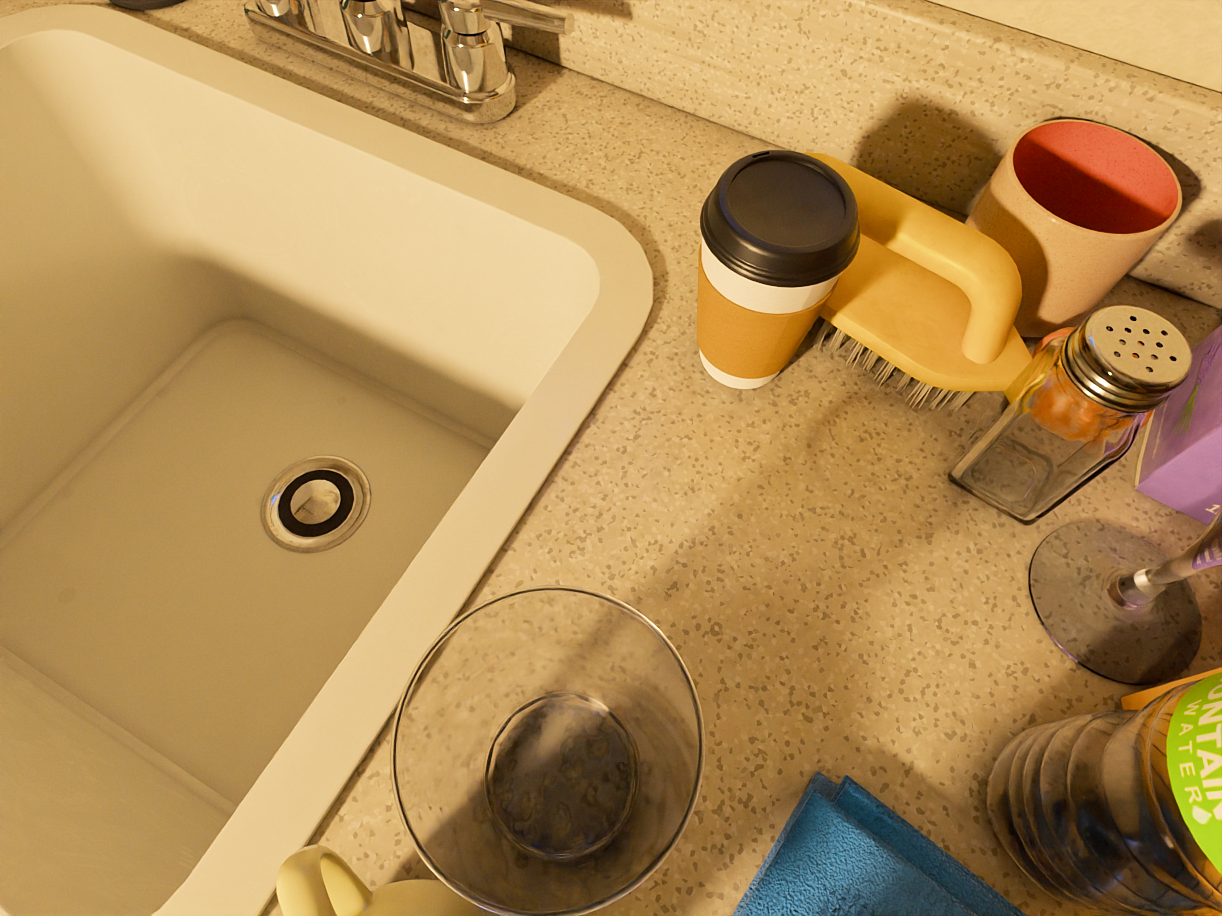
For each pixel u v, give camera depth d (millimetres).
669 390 384
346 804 289
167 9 526
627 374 388
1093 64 359
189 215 635
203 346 739
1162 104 351
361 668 308
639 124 480
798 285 296
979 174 421
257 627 608
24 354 591
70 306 609
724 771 298
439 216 466
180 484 668
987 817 292
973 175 423
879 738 305
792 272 293
